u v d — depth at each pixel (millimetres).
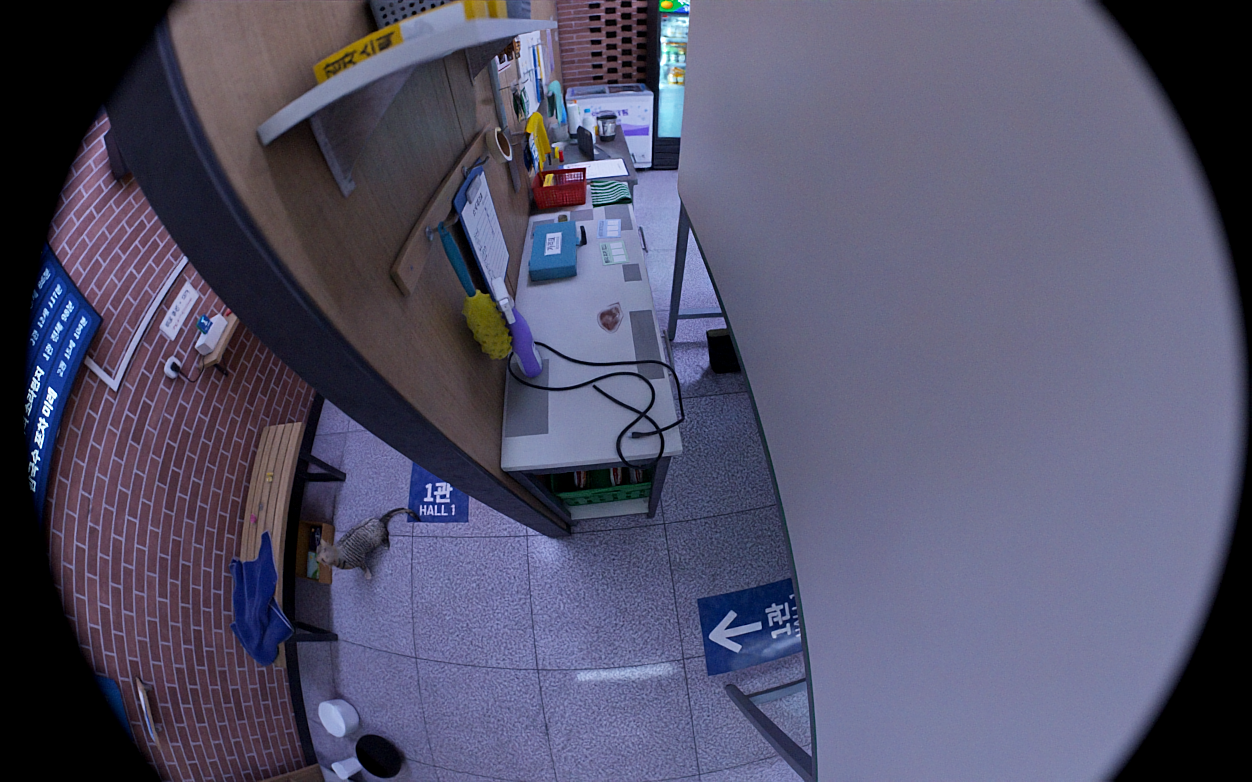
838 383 413
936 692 178
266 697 575
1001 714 90
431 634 1164
